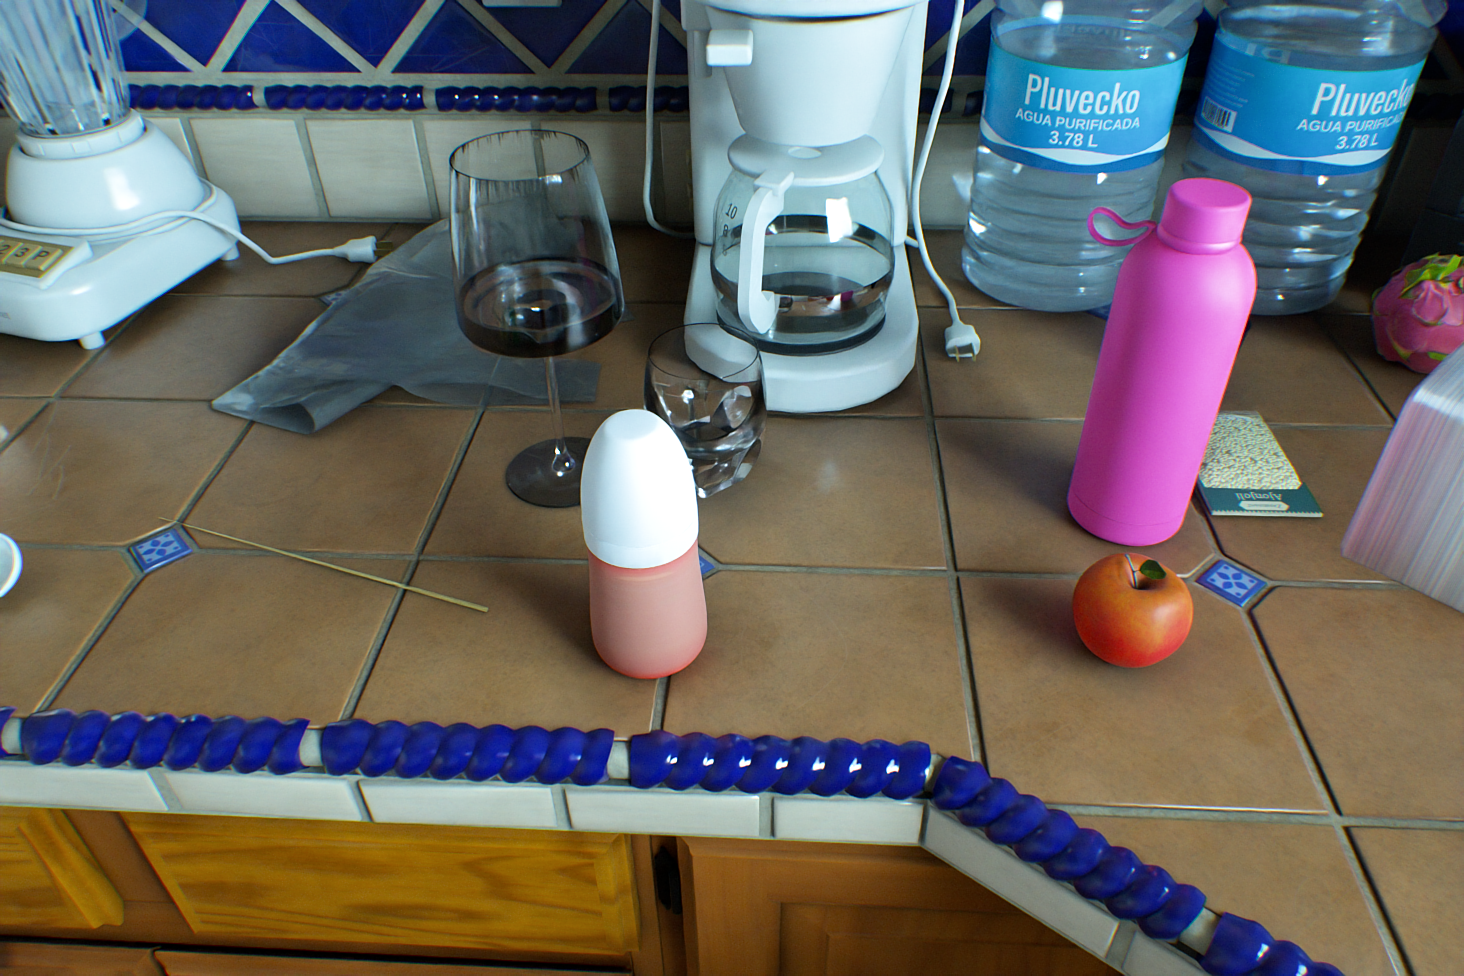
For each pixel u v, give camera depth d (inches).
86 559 26.62
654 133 39.36
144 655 24.05
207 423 31.26
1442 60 36.20
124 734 22.27
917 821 22.43
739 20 25.66
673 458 20.38
